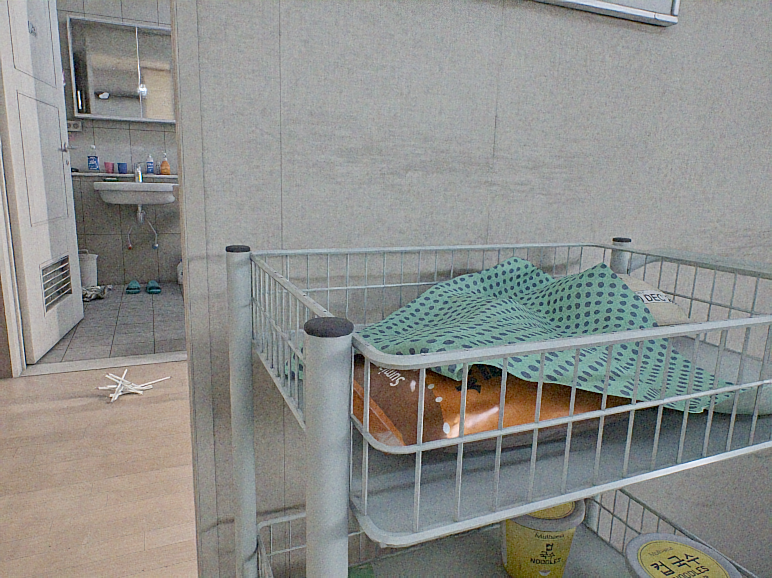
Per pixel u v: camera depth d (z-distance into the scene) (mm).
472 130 633
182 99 503
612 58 693
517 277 638
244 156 537
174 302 3710
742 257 876
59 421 1918
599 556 667
